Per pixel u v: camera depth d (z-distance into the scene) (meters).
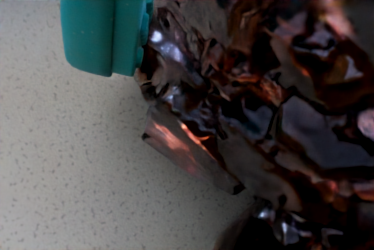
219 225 0.144
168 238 0.140
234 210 0.146
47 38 0.141
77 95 0.140
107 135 0.140
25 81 0.137
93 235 0.135
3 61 0.137
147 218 0.139
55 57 0.140
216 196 0.145
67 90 0.140
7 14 0.139
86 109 0.140
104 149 0.139
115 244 0.136
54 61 0.140
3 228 0.130
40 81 0.138
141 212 0.139
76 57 0.071
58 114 0.138
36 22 0.141
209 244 0.142
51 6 0.142
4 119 0.134
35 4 0.141
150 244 0.138
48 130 0.137
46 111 0.137
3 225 0.130
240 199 0.147
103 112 0.141
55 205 0.134
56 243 0.132
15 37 0.138
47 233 0.132
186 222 0.142
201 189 0.144
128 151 0.141
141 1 0.057
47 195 0.134
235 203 0.146
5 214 0.130
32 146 0.135
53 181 0.135
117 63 0.071
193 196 0.144
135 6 0.058
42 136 0.136
